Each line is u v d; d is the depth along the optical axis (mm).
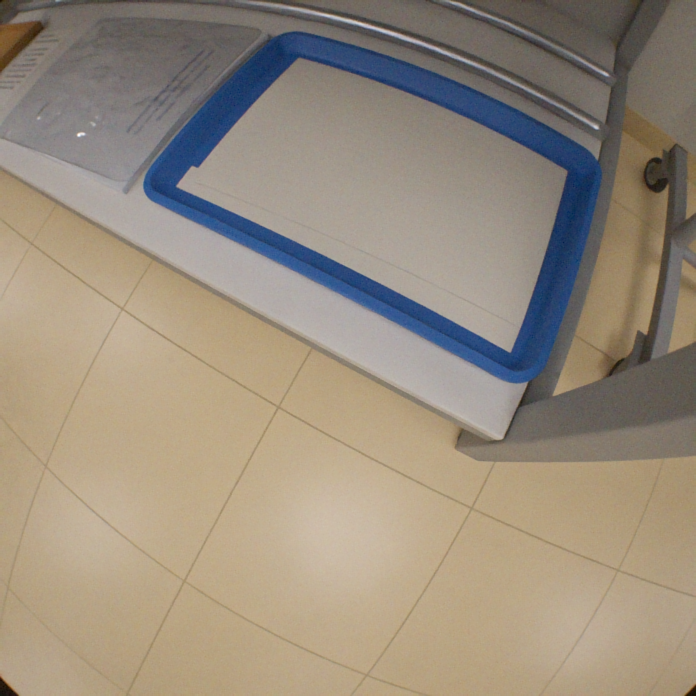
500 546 550
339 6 525
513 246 413
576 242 392
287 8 497
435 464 581
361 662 506
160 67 479
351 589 537
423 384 386
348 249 413
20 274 654
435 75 444
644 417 169
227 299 440
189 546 548
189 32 499
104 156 439
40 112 472
